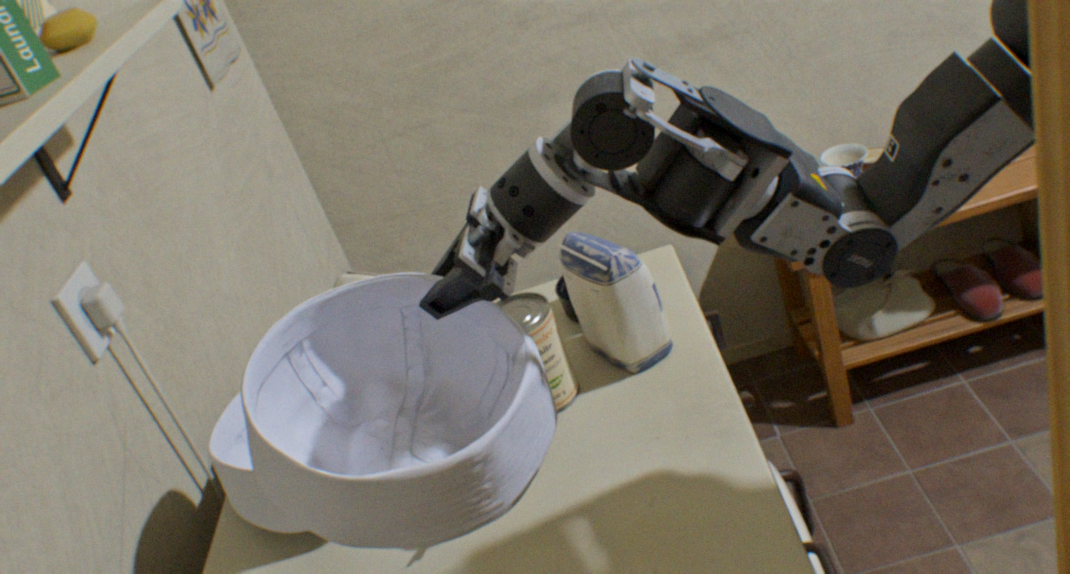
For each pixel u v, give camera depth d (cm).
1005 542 169.5
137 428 108.1
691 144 61.9
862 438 200.7
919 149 68.5
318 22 187.9
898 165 71.6
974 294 197.1
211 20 171.5
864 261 71.6
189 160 145.4
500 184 66.9
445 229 212.0
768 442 208.2
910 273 227.2
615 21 192.4
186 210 138.8
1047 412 191.5
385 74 194.0
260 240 164.5
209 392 128.2
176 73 150.9
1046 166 20.1
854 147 184.7
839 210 68.6
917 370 212.9
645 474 87.5
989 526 173.2
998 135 66.7
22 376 91.2
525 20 190.9
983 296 195.8
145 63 140.6
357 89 195.0
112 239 115.6
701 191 66.7
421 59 193.1
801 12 194.5
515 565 82.9
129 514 101.4
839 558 177.2
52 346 97.3
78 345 101.8
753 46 197.2
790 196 66.9
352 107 196.8
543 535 84.9
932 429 196.9
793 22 195.4
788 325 227.1
